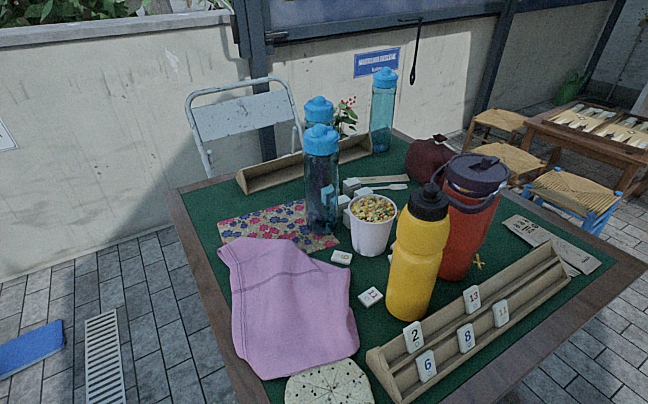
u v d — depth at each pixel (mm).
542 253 618
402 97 2333
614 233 1799
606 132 1791
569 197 1573
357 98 2133
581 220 1889
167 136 1644
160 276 1610
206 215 817
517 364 510
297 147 2086
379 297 604
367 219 639
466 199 514
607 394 1150
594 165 2366
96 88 1396
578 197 1583
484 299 555
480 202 509
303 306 592
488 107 2934
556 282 618
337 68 1945
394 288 541
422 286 514
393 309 566
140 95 1493
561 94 3203
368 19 1788
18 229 1514
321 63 1875
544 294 594
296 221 788
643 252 1683
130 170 1635
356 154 1036
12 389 1197
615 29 3153
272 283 613
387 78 920
